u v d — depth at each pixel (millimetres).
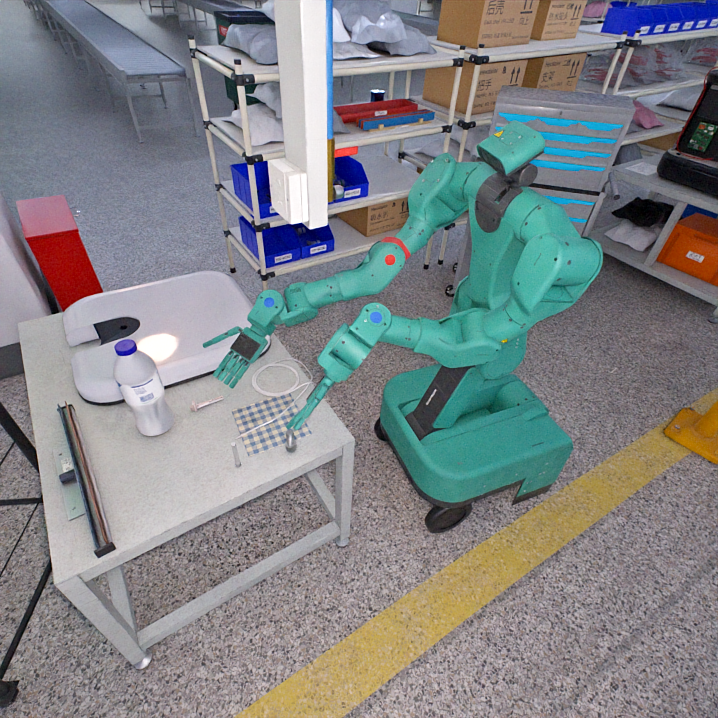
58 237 2084
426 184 1232
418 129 2419
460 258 2669
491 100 2664
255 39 1949
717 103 2515
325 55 681
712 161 2621
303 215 821
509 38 2549
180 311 1510
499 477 1515
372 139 2295
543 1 2658
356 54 2103
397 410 1619
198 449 1192
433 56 2259
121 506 1066
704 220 2879
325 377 1099
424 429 1561
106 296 1574
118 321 1469
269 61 1930
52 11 6997
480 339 1091
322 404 1327
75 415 1251
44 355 1435
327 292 1295
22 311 2049
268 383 1383
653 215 2985
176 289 1613
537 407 1625
